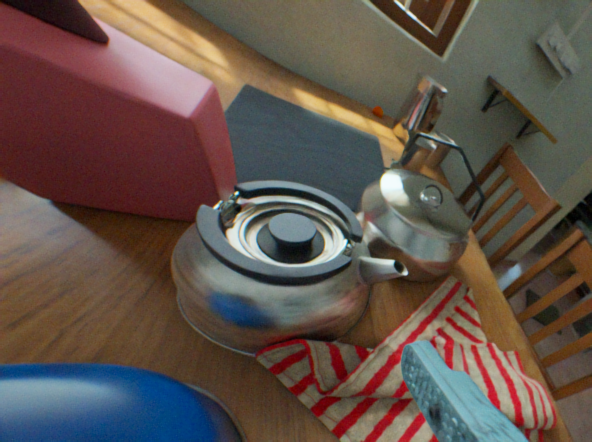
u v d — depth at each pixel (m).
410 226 0.276
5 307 0.118
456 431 0.065
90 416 0.078
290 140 0.328
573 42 0.703
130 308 0.134
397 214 0.270
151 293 0.142
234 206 0.149
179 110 0.127
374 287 0.292
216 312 0.131
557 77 0.808
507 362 0.356
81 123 0.121
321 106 0.455
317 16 0.429
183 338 0.140
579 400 1.609
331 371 0.193
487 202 1.293
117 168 0.137
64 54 0.111
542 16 0.602
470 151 0.964
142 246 0.153
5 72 0.109
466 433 0.062
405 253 0.287
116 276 0.139
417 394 0.084
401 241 0.280
